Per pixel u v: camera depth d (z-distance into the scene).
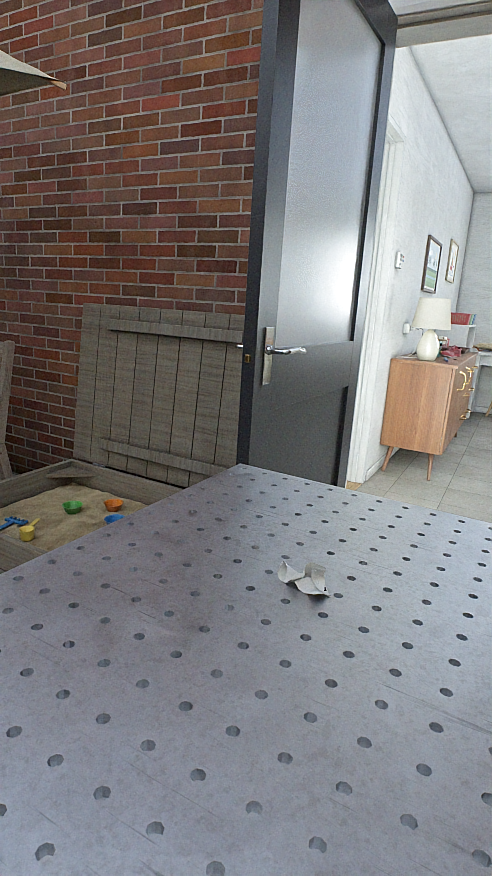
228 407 2.260
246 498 0.950
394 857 0.337
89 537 0.760
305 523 0.858
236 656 0.526
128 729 0.428
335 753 0.417
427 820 0.364
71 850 0.329
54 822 0.346
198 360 2.312
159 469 2.468
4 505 2.372
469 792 0.388
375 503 0.966
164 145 2.261
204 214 2.236
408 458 4.101
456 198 4.819
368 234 1.853
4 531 2.135
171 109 2.210
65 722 0.430
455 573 0.723
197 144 2.185
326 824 0.358
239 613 0.600
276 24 1.110
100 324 2.564
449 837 0.353
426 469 3.845
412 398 3.519
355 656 0.537
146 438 2.489
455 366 3.337
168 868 0.323
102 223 2.511
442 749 0.427
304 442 1.723
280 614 0.603
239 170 2.118
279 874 0.323
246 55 2.006
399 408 3.575
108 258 2.536
